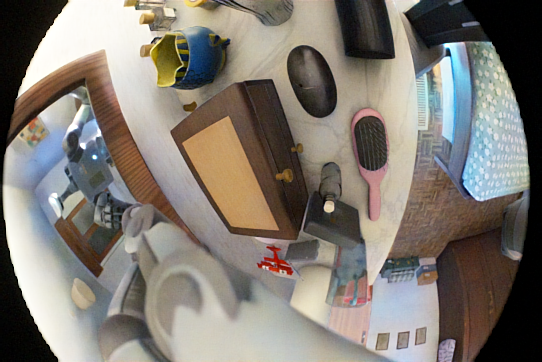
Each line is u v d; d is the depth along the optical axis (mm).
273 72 208
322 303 376
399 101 149
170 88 294
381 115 177
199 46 144
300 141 266
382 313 1157
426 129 618
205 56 159
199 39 139
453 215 731
